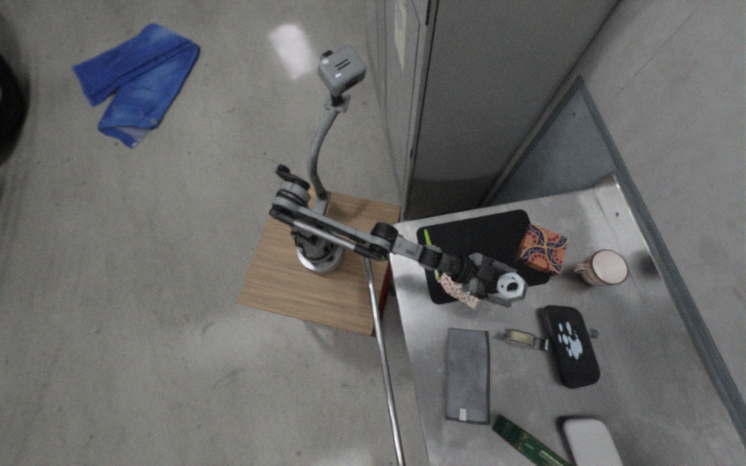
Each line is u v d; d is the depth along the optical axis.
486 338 0.714
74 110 2.061
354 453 1.427
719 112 0.551
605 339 0.738
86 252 1.740
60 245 1.753
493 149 1.197
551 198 0.859
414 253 0.581
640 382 0.707
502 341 0.736
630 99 0.719
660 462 0.657
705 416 0.661
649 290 0.744
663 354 0.727
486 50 0.753
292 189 0.589
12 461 1.416
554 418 0.684
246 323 1.615
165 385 1.519
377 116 2.046
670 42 0.611
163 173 1.905
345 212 1.043
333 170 1.913
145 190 1.867
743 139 0.524
